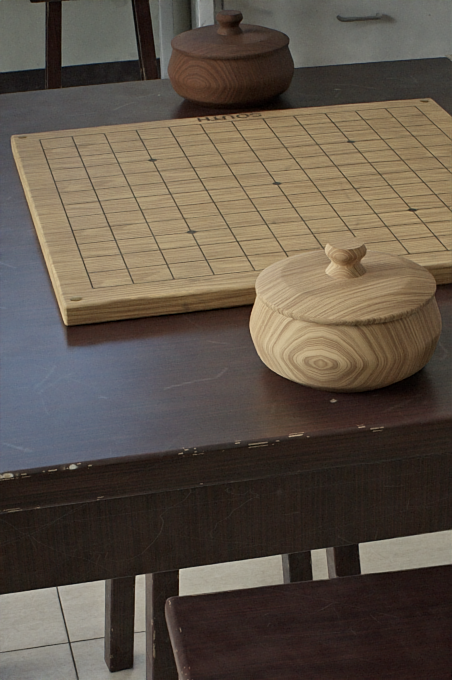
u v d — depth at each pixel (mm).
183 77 1664
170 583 1811
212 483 1071
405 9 3920
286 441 1068
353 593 1444
